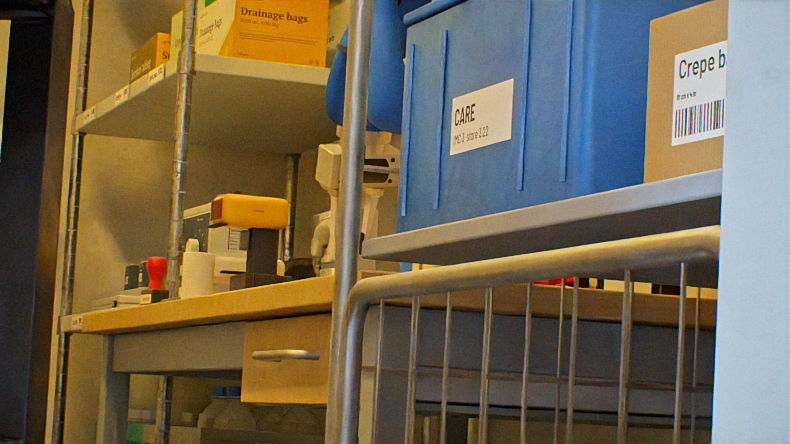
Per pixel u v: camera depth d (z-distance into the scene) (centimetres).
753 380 109.8
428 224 184.4
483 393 161.4
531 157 164.7
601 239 163.2
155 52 409.4
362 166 196.0
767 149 110.6
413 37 192.1
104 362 326.1
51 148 156.8
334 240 293.3
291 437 354.8
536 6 166.3
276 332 241.4
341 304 193.9
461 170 178.2
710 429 250.9
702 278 195.3
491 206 171.4
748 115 112.8
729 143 114.5
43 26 161.9
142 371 308.3
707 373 221.2
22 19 160.8
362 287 187.4
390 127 261.4
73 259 429.6
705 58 141.9
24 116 161.3
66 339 427.6
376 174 289.1
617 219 148.0
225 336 263.5
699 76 142.5
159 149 452.6
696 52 143.2
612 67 157.4
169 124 414.0
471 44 178.6
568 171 158.0
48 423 439.4
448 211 180.2
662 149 146.5
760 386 109.1
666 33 147.5
